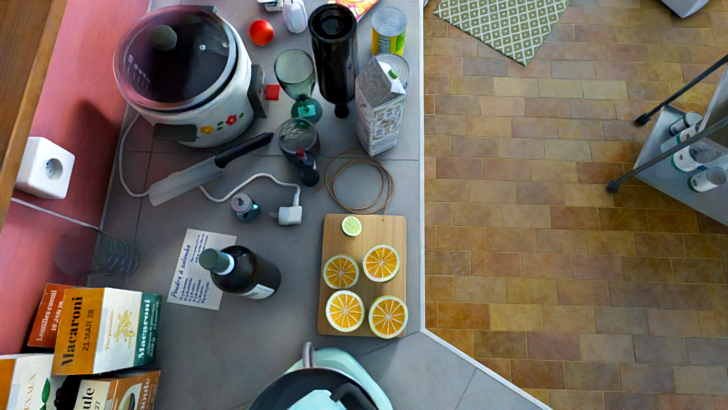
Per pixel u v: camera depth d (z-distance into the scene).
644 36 2.134
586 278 1.782
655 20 2.162
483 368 0.802
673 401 1.647
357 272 0.802
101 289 0.654
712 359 1.692
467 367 0.803
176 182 0.813
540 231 1.840
